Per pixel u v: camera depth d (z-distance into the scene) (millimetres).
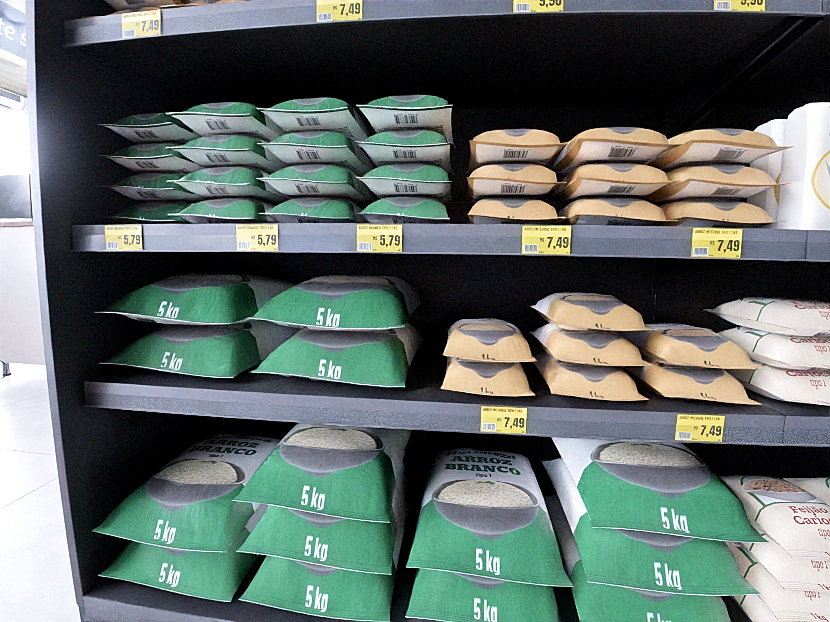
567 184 645
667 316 943
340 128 653
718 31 585
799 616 563
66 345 644
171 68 739
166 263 874
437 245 585
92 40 607
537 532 643
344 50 679
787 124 580
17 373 2385
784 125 604
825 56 632
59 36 605
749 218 571
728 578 585
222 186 648
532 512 680
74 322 657
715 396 601
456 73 762
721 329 935
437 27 607
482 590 646
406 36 634
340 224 597
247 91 851
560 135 927
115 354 711
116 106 724
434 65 731
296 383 691
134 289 786
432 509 696
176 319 664
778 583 597
